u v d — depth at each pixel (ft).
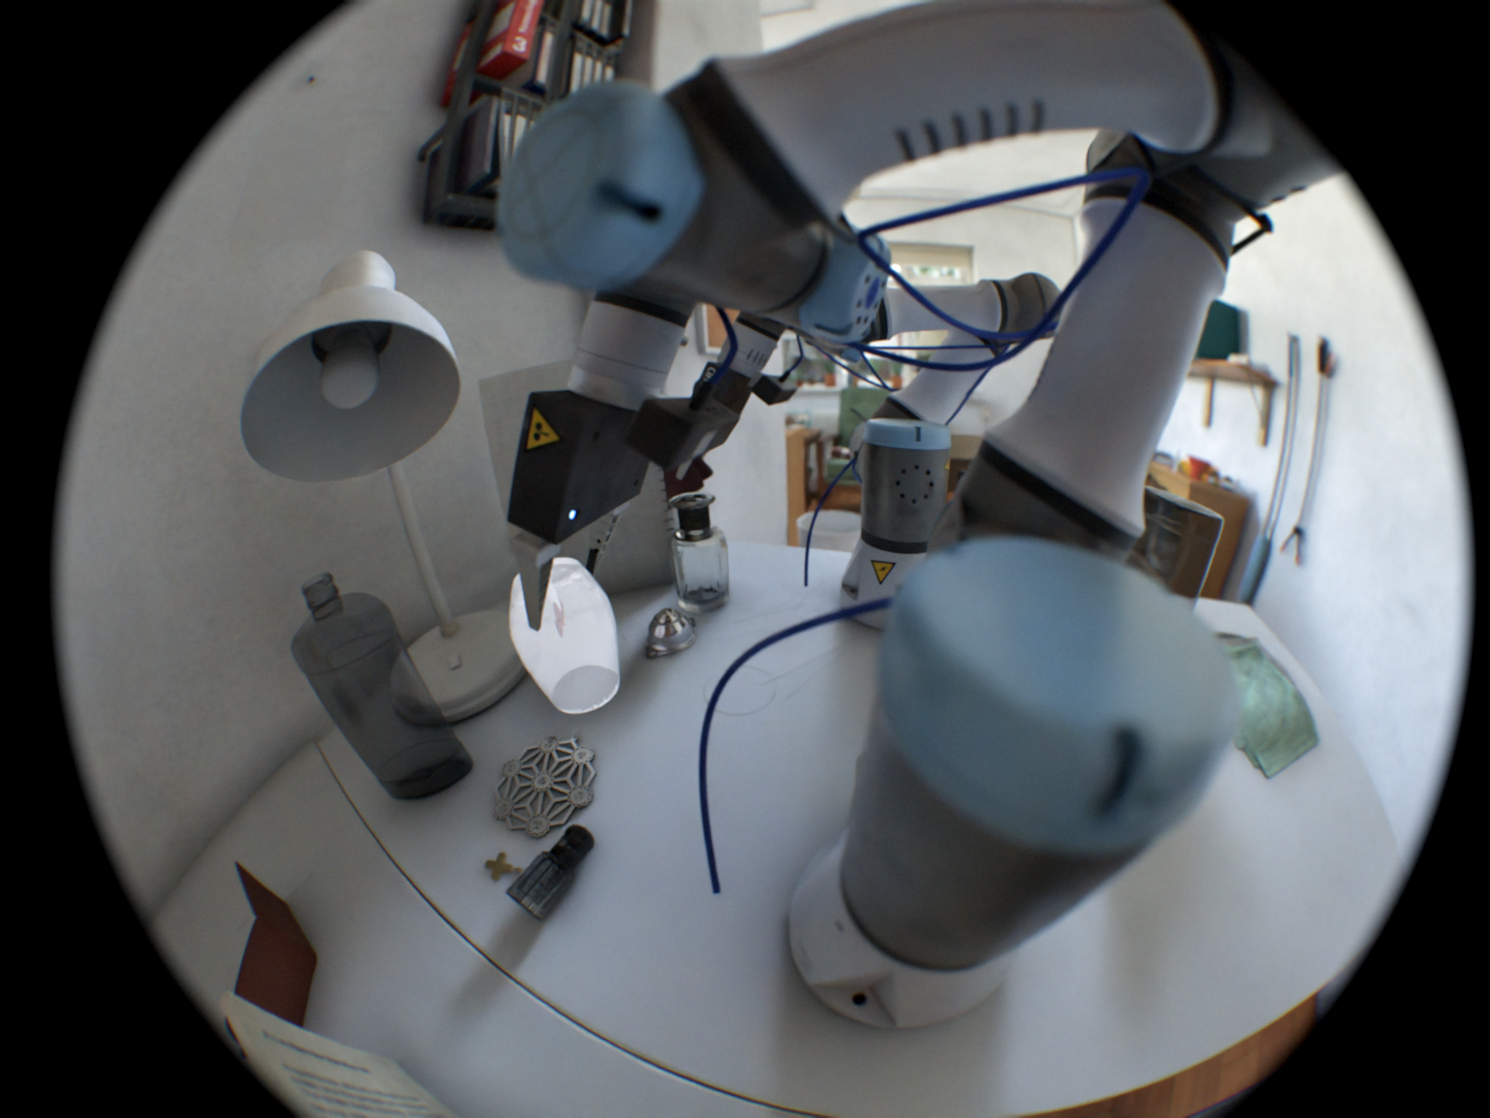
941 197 7.467
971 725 0.177
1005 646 0.204
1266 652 0.792
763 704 1.099
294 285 0.476
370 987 0.247
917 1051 0.310
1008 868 0.173
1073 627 0.212
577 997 0.404
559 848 0.630
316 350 0.430
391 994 0.261
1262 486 2.452
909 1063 0.292
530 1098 0.190
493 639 1.226
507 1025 0.313
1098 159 0.215
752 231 0.273
